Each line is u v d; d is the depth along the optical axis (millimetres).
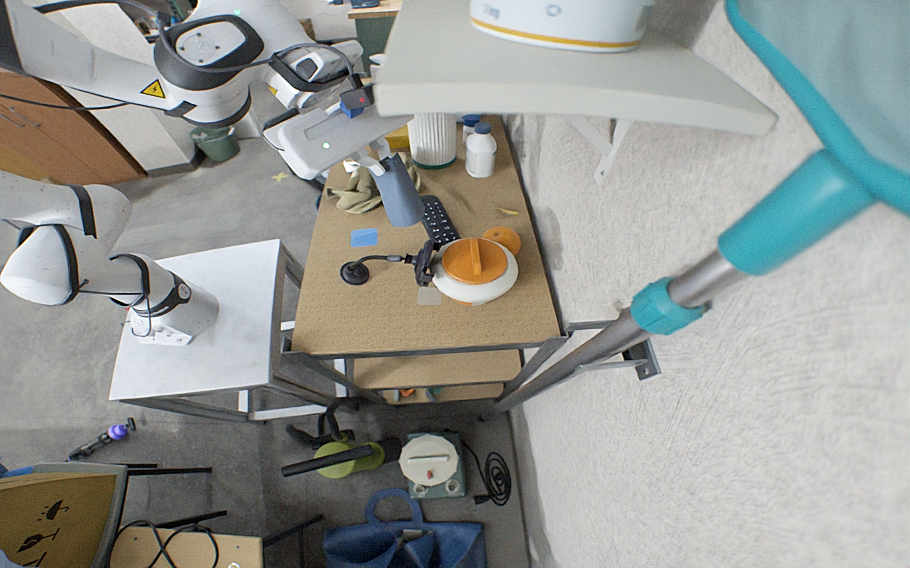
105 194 416
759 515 179
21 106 1279
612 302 398
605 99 146
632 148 316
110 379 1226
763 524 175
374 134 403
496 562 1002
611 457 414
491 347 554
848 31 81
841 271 136
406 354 553
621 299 376
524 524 1041
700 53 196
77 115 1360
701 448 247
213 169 1982
